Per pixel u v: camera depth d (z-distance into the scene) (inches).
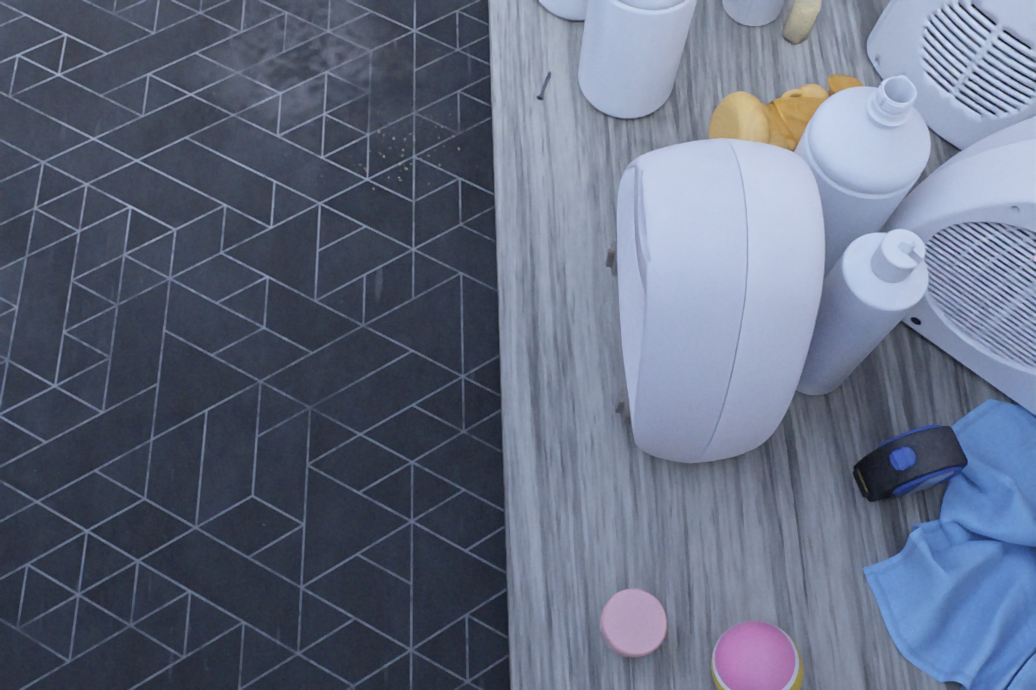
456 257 75.59
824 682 30.03
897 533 31.90
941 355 34.41
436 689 63.32
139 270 74.40
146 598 65.02
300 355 72.07
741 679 27.77
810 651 30.37
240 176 77.87
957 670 29.61
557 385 33.57
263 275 74.53
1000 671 30.06
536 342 34.17
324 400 70.76
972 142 37.00
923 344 34.56
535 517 31.77
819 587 31.15
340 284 74.41
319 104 80.75
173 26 83.45
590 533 31.62
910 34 36.34
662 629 28.42
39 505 67.23
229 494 67.90
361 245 75.76
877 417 33.44
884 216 31.17
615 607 28.63
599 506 31.97
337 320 73.24
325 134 79.63
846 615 30.83
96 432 69.36
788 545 31.64
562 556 31.30
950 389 33.92
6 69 81.25
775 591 31.06
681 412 27.97
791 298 25.37
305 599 65.29
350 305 73.75
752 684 27.64
